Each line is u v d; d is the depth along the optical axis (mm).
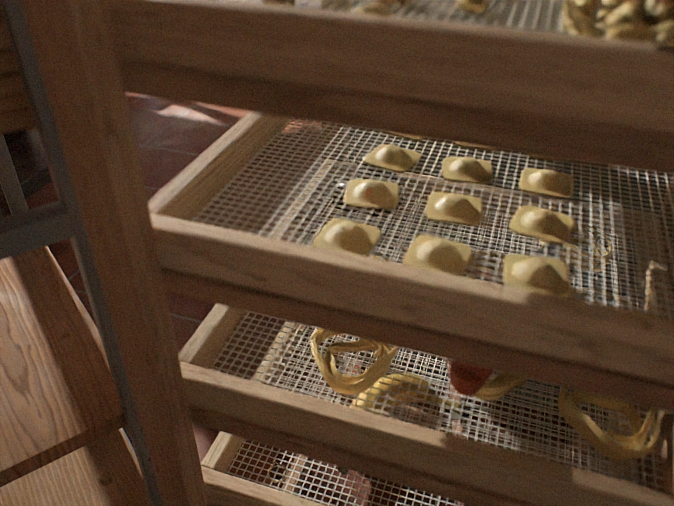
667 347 341
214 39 322
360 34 295
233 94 332
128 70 345
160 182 1984
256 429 509
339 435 484
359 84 310
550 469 439
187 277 430
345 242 444
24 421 626
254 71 325
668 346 340
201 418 525
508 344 376
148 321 427
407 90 304
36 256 854
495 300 360
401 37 290
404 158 553
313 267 391
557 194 510
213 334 552
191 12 317
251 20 309
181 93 342
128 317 429
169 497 566
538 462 444
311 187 761
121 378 578
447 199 484
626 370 359
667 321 345
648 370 354
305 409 481
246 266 410
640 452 459
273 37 310
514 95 289
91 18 314
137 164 377
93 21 316
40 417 630
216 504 616
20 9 380
